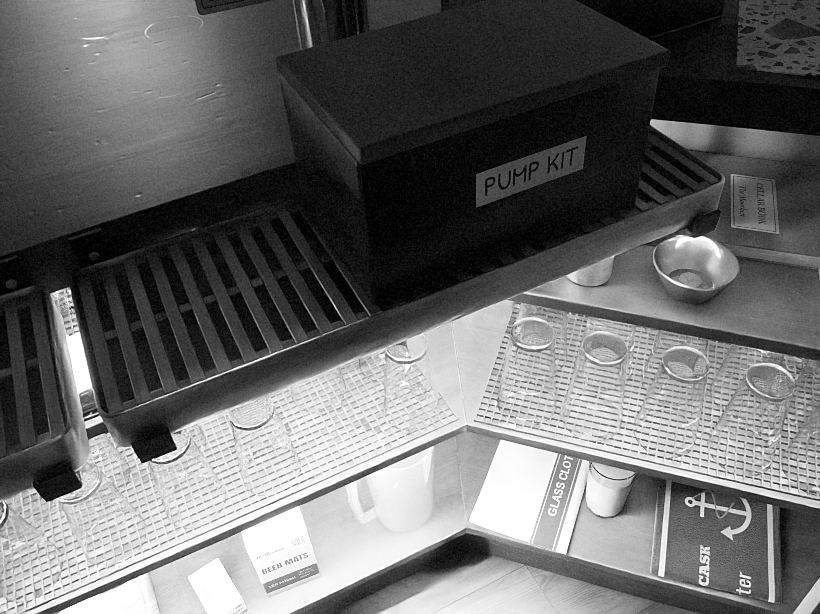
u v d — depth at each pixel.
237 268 0.526
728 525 1.324
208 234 0.563
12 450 0.422
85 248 0.530
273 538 1.181
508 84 0.441
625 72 0.455
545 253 0.517
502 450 1.477
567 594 1.403
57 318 0.516
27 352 0.521
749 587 1.236
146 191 0.558
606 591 1.402
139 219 0.543
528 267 0.518
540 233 0.521
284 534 1.185
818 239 0.919
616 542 1.326
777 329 0.846
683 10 0.689
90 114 0.653
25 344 0.527
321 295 0.546
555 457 1.457
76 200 0.555
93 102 0.670
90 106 0.665
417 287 0.496
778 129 0.646
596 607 1.381
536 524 1.354
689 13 0.695
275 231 0.590
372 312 0.486
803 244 0.914
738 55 0.658
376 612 1.401
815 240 0.918
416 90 0.442
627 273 0.930
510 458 1.462
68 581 0.991
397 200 0.441
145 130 0.625
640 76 0.472
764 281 0.905
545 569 1.438
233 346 0.513
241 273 0.522
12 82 0.714
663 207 0.547
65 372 0.469
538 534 1.340
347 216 0.468
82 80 0.705
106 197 0.555
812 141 1.023
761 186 1.006
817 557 1.277
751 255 0.931
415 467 1.469
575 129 0.474
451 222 0.473
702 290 0.840
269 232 0.555
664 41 0.690
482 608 1.394
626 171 0.524
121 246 0.550
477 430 1.146
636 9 0.660
